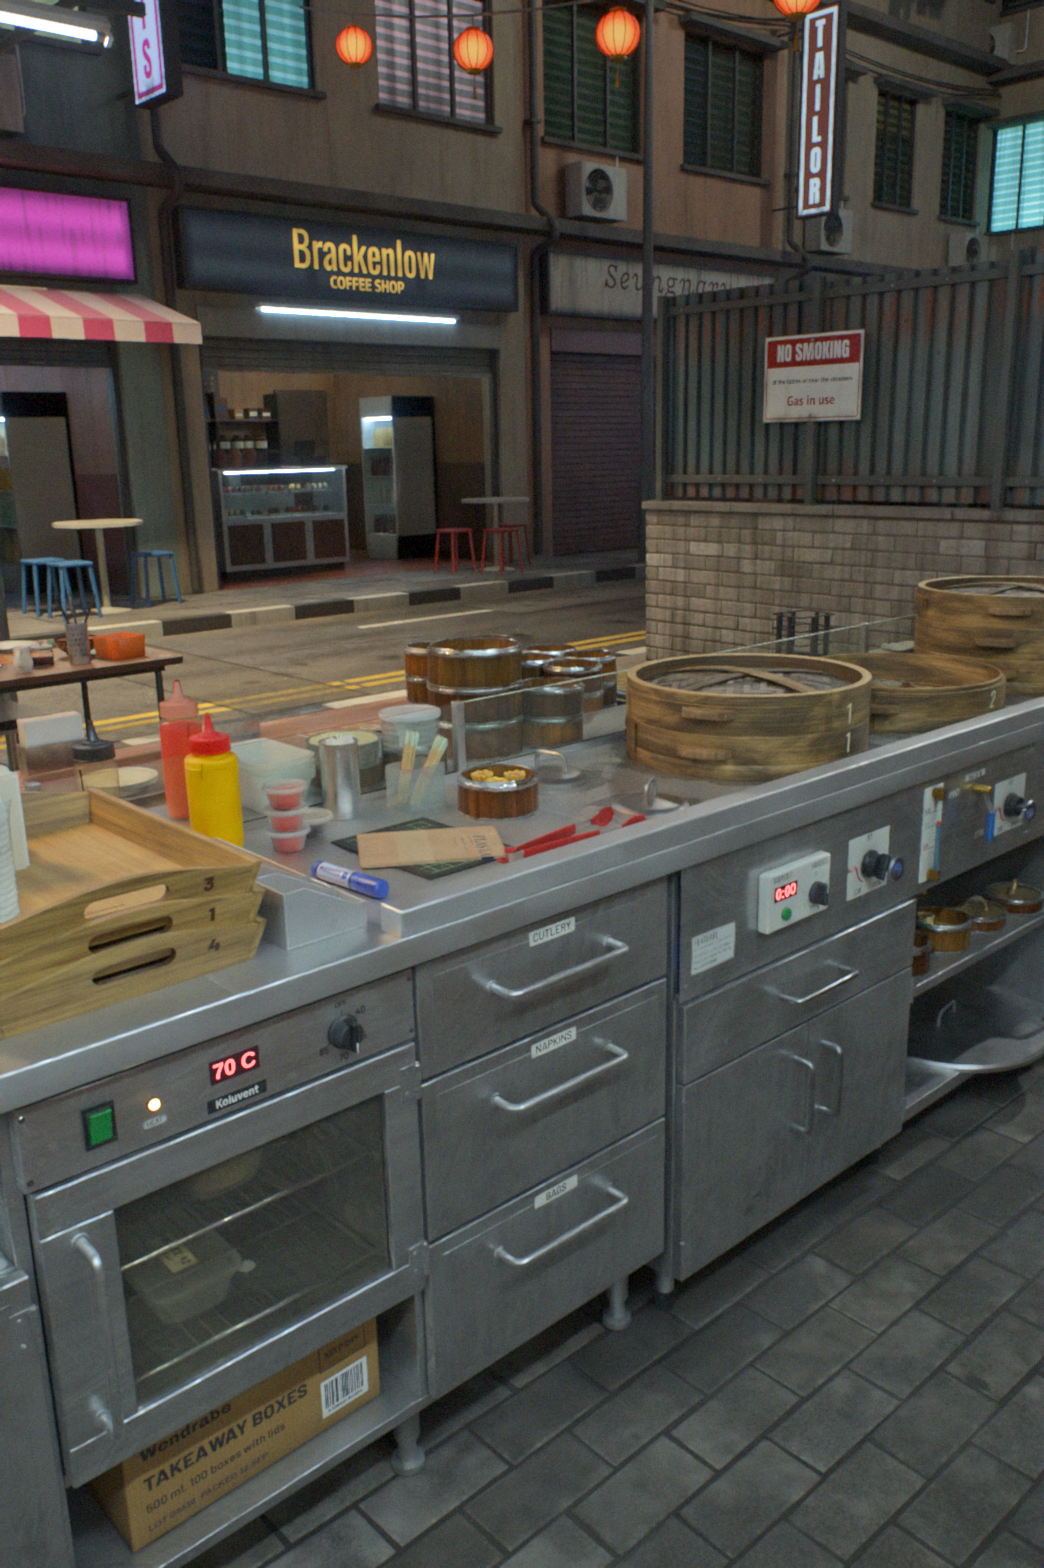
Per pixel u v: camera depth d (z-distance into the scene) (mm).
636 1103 1905
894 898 2314
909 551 5753
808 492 6154
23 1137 1242
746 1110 2089
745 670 2338
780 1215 2375
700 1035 1961
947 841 2413
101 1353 1342
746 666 2546
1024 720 2516
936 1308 2114
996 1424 1864
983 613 2833
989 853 2543
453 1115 1643
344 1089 1505
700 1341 2047
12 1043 1259
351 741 1982
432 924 1534
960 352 5508
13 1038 1270
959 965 2573
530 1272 1808
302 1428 1648
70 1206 1286
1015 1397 1916
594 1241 1897
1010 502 5482
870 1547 1661
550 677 2506
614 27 8682
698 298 6489
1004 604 2805
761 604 6431
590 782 2179
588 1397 1932
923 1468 1785
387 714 2213
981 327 5418
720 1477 1778
